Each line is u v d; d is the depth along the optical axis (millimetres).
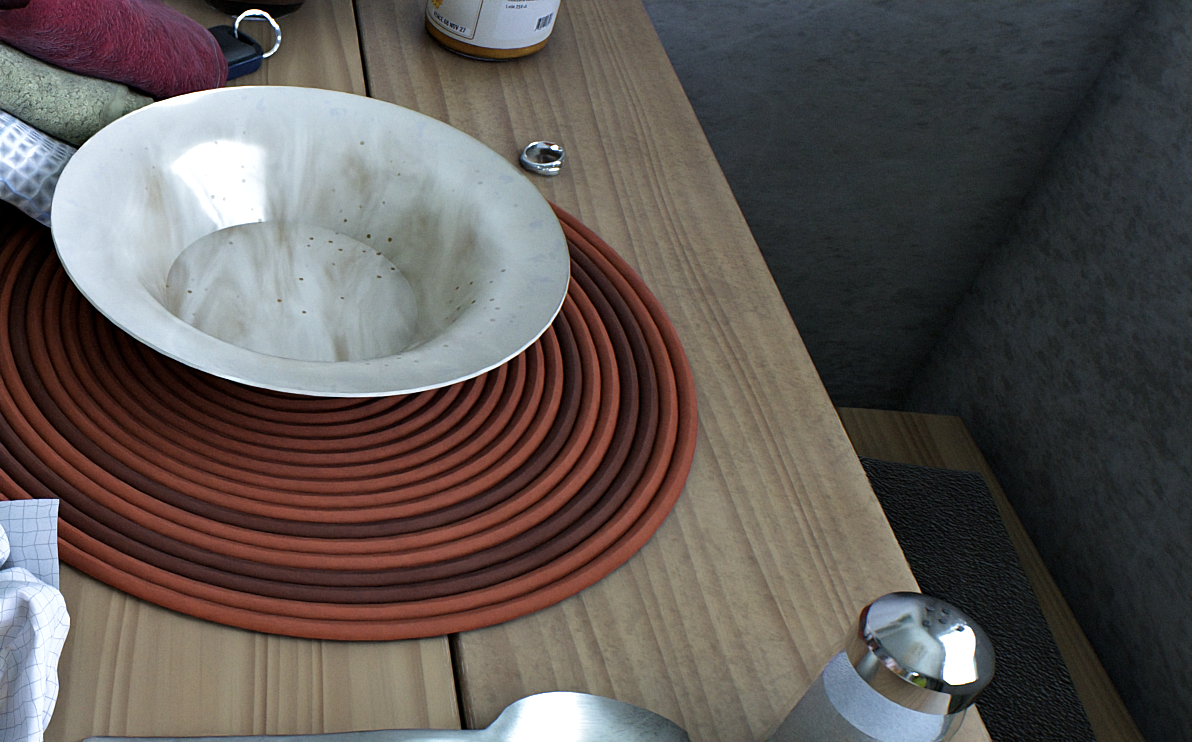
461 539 504
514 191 590
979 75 916
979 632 374
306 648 474
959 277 1022
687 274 626
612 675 465
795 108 947
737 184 991
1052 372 928
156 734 448
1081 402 898
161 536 504
